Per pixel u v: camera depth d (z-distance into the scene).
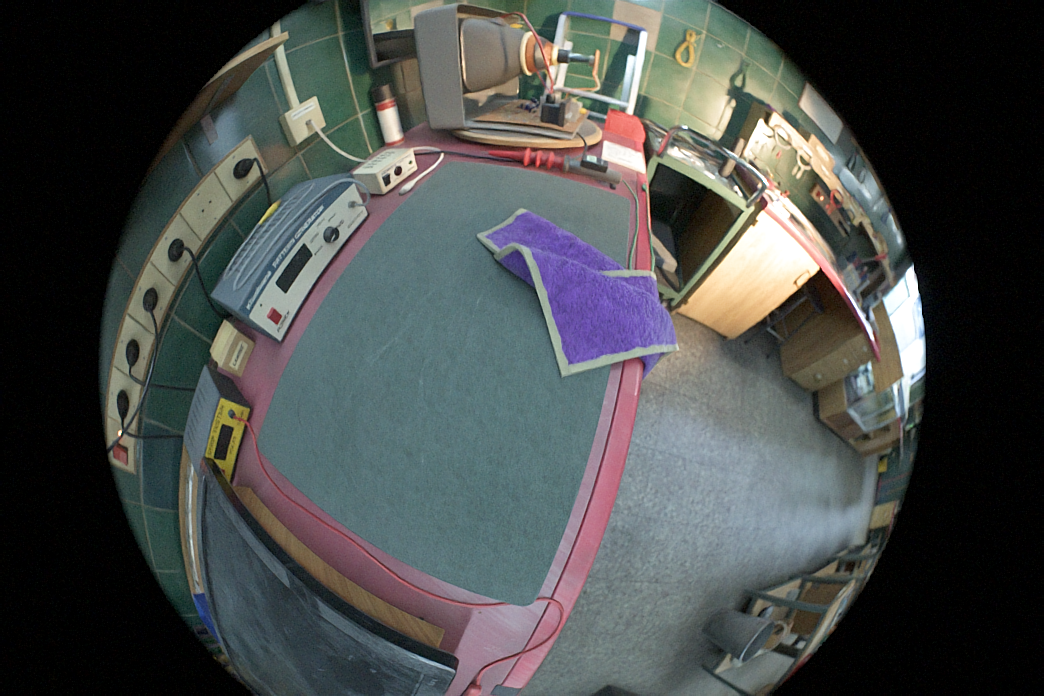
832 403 0.802
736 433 0.996
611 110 0.510
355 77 0.236
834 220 0.373
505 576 0.171
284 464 0.193
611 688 0.463
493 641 0.150
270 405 0.215
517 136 0.396
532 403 0.228
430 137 0.476
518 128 0.391
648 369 0.260
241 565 0.090
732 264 0.760
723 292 0.909
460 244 0.298
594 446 0.225
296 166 0.283
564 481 0.203
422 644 0.102
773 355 1.177
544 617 0.163
